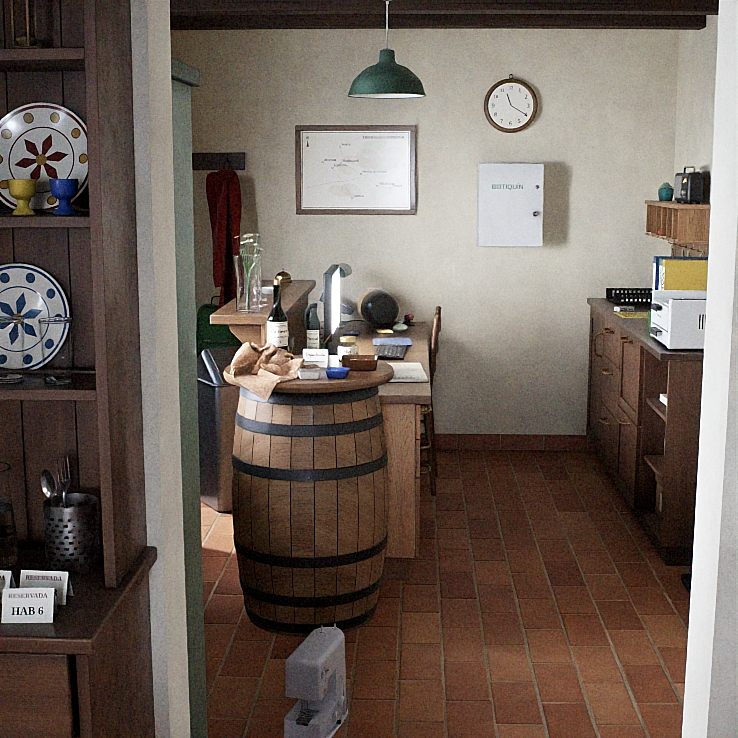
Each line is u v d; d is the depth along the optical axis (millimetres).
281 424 3861
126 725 2098
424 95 4676
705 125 5697
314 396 3850
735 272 2133
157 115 2190
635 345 5174
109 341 1974
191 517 2688
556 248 6503
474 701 3519
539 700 3523
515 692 3573
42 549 2237
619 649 3894
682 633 4026
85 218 1926
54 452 2229
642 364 5073
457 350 6624
